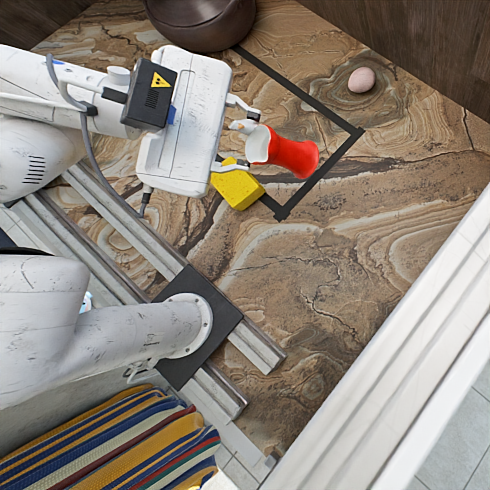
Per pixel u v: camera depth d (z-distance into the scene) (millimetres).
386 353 71
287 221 694
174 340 517
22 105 307
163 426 989
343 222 692
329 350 615
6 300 312
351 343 619
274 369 593
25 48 834
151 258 632
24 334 316
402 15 645
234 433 578
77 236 658
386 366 71
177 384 559
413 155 739
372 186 716
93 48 843
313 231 687
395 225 689
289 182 721
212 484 1195
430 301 74
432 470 1202
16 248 356
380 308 638
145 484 866
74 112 323
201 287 609
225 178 685
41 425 814
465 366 70
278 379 601
